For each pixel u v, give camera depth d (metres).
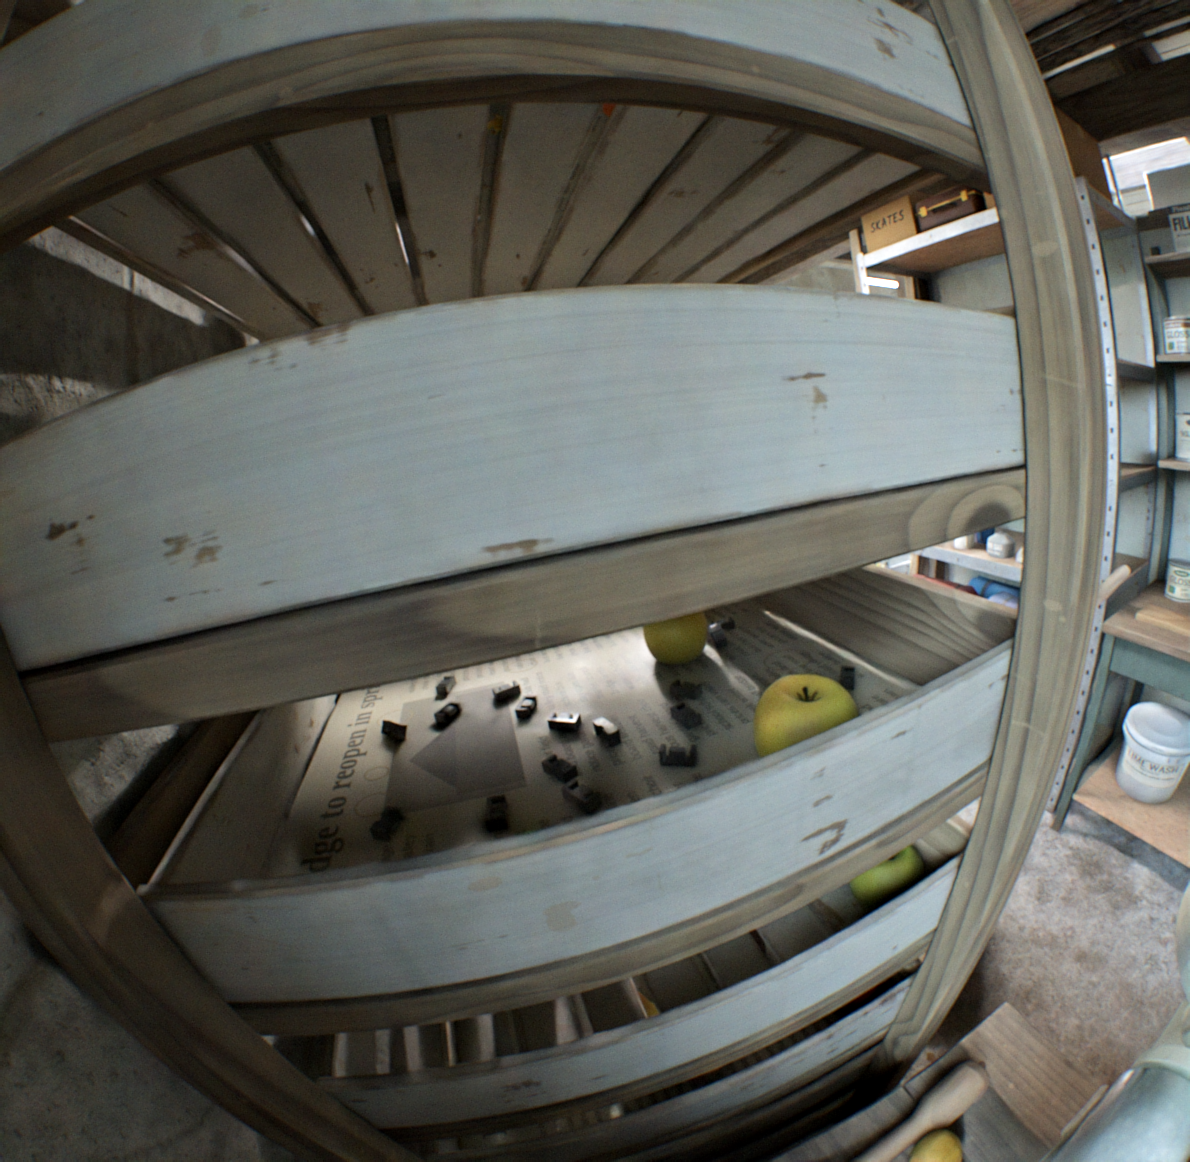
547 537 0.162
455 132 0.185
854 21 0.147
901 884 0.335
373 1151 0.178
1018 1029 0.289
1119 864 0.956
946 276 1.780
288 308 0.354
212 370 0.119
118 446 0.113
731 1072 0.364
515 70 0.120
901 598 0.383
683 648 0.469
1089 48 0.442
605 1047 0.235
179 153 0.099
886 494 0.201
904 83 0.161
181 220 0.170
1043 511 0.215
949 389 0.200
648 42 0.127
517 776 0.347
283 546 0.138
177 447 0.120
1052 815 1.273
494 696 0.470
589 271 0.477
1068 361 0.179
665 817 0.200
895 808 0.251
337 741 0.412
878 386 0.187
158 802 0.193
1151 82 0.544
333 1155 0.150
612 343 0.154
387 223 0.264
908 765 0.245
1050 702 0.223
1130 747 1.044
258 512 0.133
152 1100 0.097
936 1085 0.260
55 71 0.059
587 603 0.166
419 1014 0.185
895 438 0.195
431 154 0.200
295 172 0.176
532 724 0.416
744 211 0.329
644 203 0.314
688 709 0.391
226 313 0.334
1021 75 0.132
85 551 0.114
